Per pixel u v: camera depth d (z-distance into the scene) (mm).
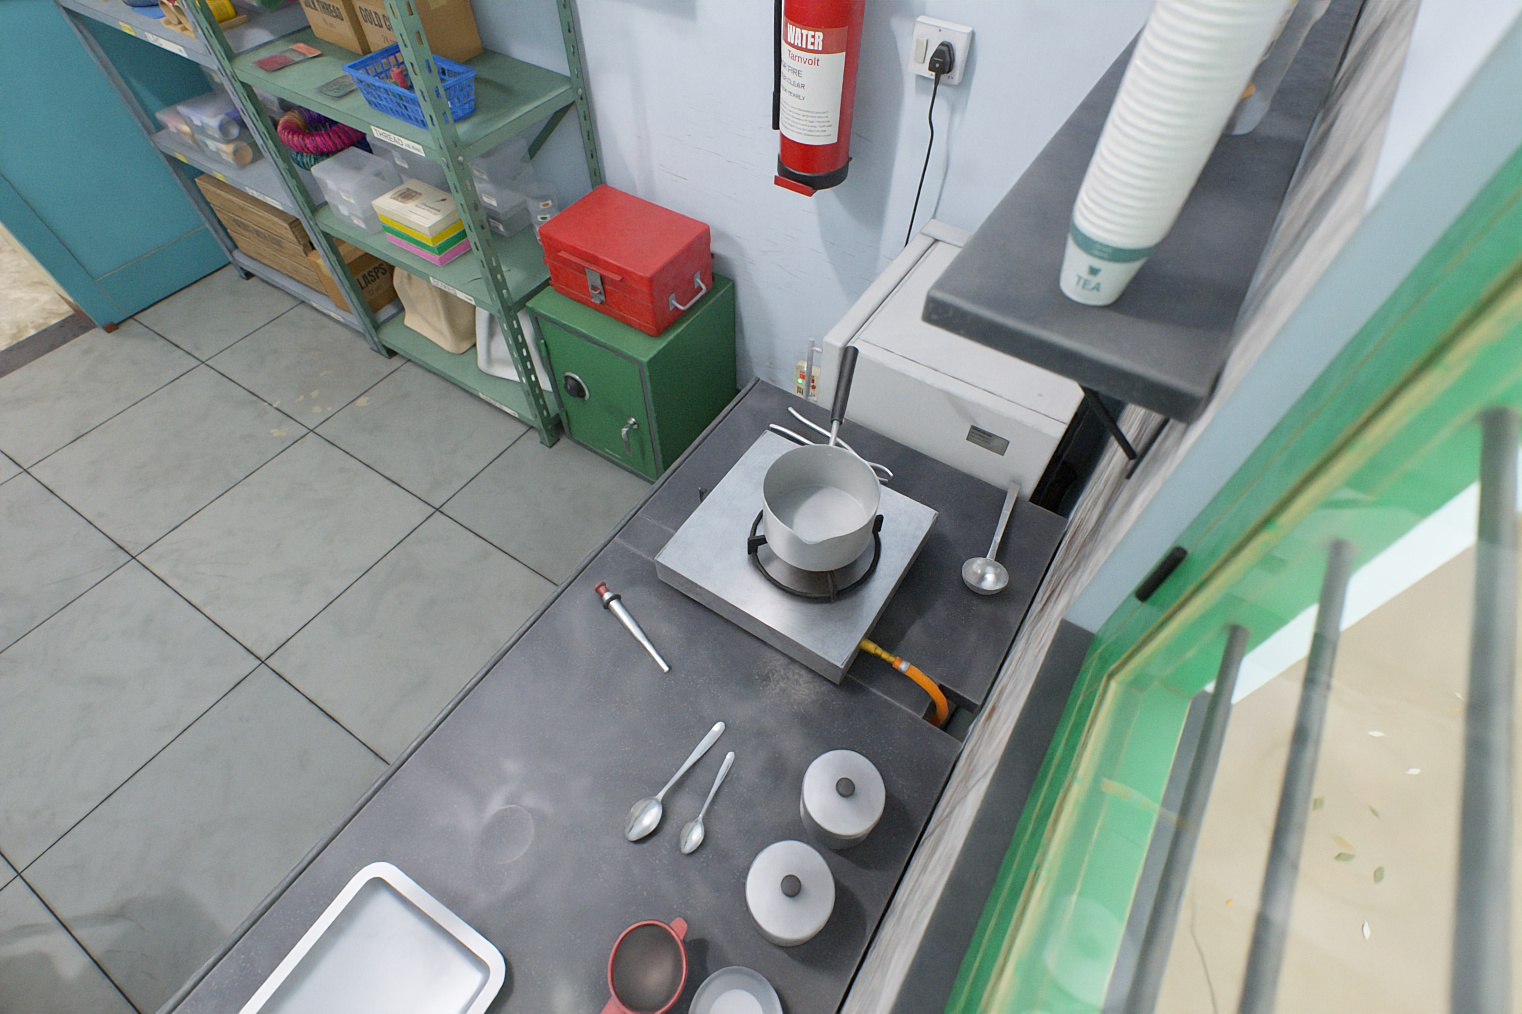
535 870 856
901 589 1088
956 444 1276
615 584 1089
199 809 1687
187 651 1922
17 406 2447
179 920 1554
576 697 983
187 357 2599
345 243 2496
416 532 2155
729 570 1014
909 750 943
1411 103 361
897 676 1005
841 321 1304
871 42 1378
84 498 2220
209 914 1561
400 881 830
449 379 2441
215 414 2434
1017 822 553
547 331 1977
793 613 974
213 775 1733
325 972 794
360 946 808
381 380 2539
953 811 707
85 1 2051
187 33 1928
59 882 1596
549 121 1968
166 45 1937
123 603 2006
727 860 864
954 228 1467
